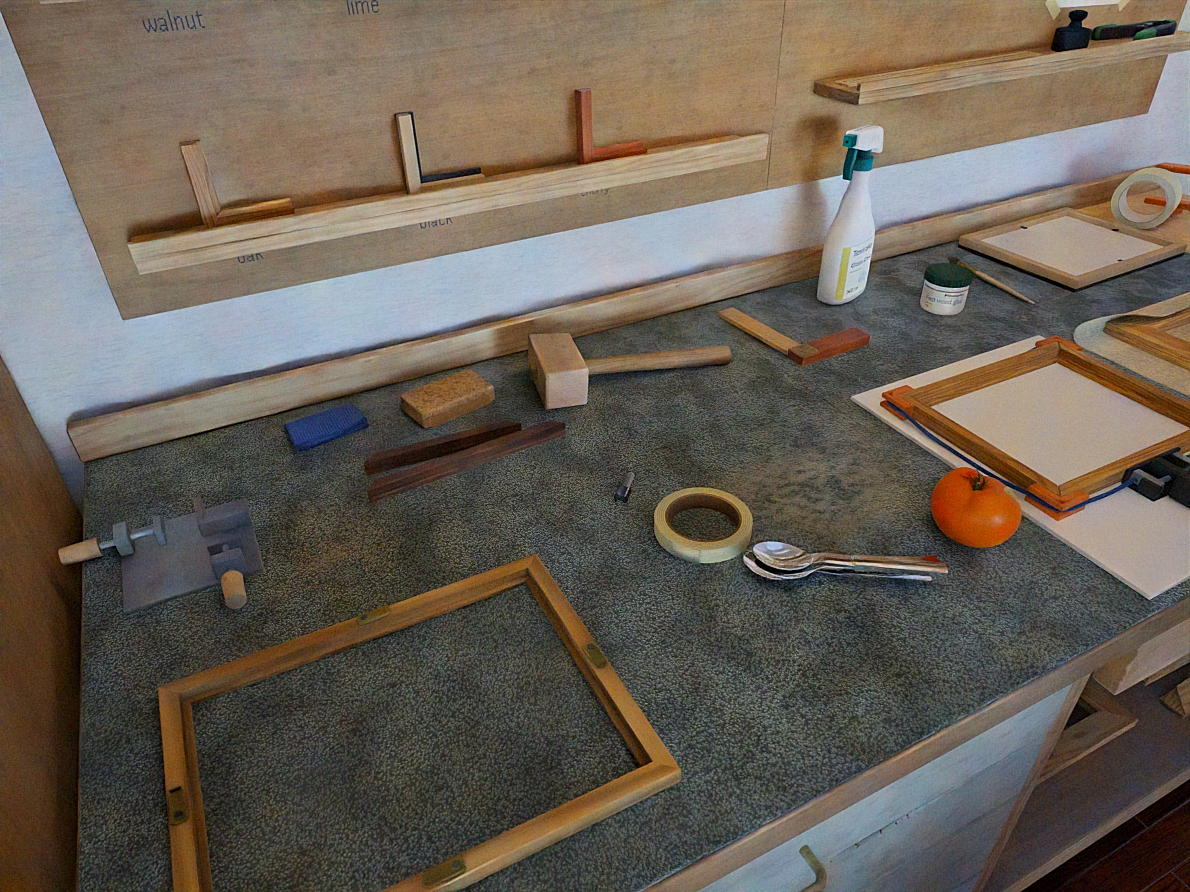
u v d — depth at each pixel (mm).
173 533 892
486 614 789
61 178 893
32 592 791
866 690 705
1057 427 1014
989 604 783
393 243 1080
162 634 779
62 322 966
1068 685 793
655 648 749
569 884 575
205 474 990
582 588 815
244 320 1061
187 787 627
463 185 1004
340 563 854
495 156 1083
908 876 875
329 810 626
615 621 777
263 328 1078
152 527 901
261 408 1086
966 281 1256
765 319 1293
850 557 806
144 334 1014
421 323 1178
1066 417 1032
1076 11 1355
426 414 1047
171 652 760
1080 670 750
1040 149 1586
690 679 719
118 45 842
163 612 803
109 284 952
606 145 1147
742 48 1166
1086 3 1420
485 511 918
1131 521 866
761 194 1336
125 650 764
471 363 1199
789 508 908
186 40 866
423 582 828
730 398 1102
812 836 692
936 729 672
